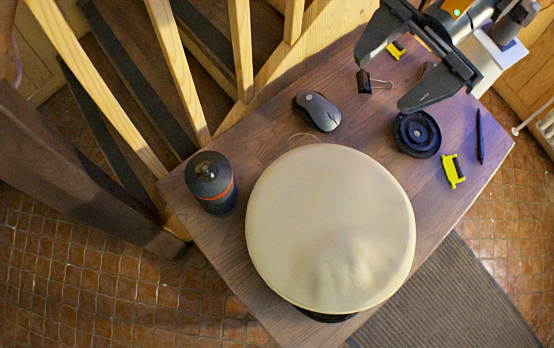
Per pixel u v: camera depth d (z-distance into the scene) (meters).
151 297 1.102
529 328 1.055
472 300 1.106
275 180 0.514
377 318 1.090
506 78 1.356
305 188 0.501
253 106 0.717
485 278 1.135
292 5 0.537
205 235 0.567
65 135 1.310
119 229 0.659
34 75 1.218
